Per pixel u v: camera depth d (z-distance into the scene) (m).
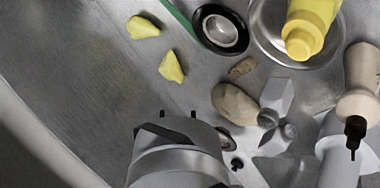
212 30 0.491
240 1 0.428
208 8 0.433
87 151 0.593
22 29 0.506
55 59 0.558
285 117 0.570
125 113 0.668
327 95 0.460
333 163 0.394
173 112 0.769
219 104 0.597
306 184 0.923
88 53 0.613
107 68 0.644
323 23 0.163
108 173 0.622
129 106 0.678
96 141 0.610
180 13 0.505
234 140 0.691
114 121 0.646
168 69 0.622
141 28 0.569
